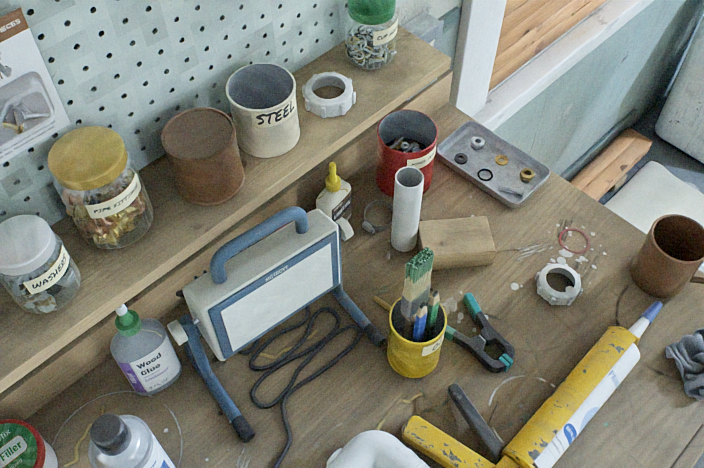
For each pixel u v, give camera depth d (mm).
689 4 2066
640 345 948
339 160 1072
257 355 934
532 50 1419
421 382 915
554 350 944
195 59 730
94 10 612
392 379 918
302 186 1037
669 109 2283
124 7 630
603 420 886
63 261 642
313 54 868
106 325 892
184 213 743
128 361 821
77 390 909
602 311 979
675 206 2221
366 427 880
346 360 934
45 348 650
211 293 751
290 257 781
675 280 949
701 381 893
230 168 724
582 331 961
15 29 556
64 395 904
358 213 1081
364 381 916
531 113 1631
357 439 830
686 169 2319
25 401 862
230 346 820
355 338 953
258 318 816
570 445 867
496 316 974
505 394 906
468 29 1128
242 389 910
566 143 1985
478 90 1293
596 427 881
